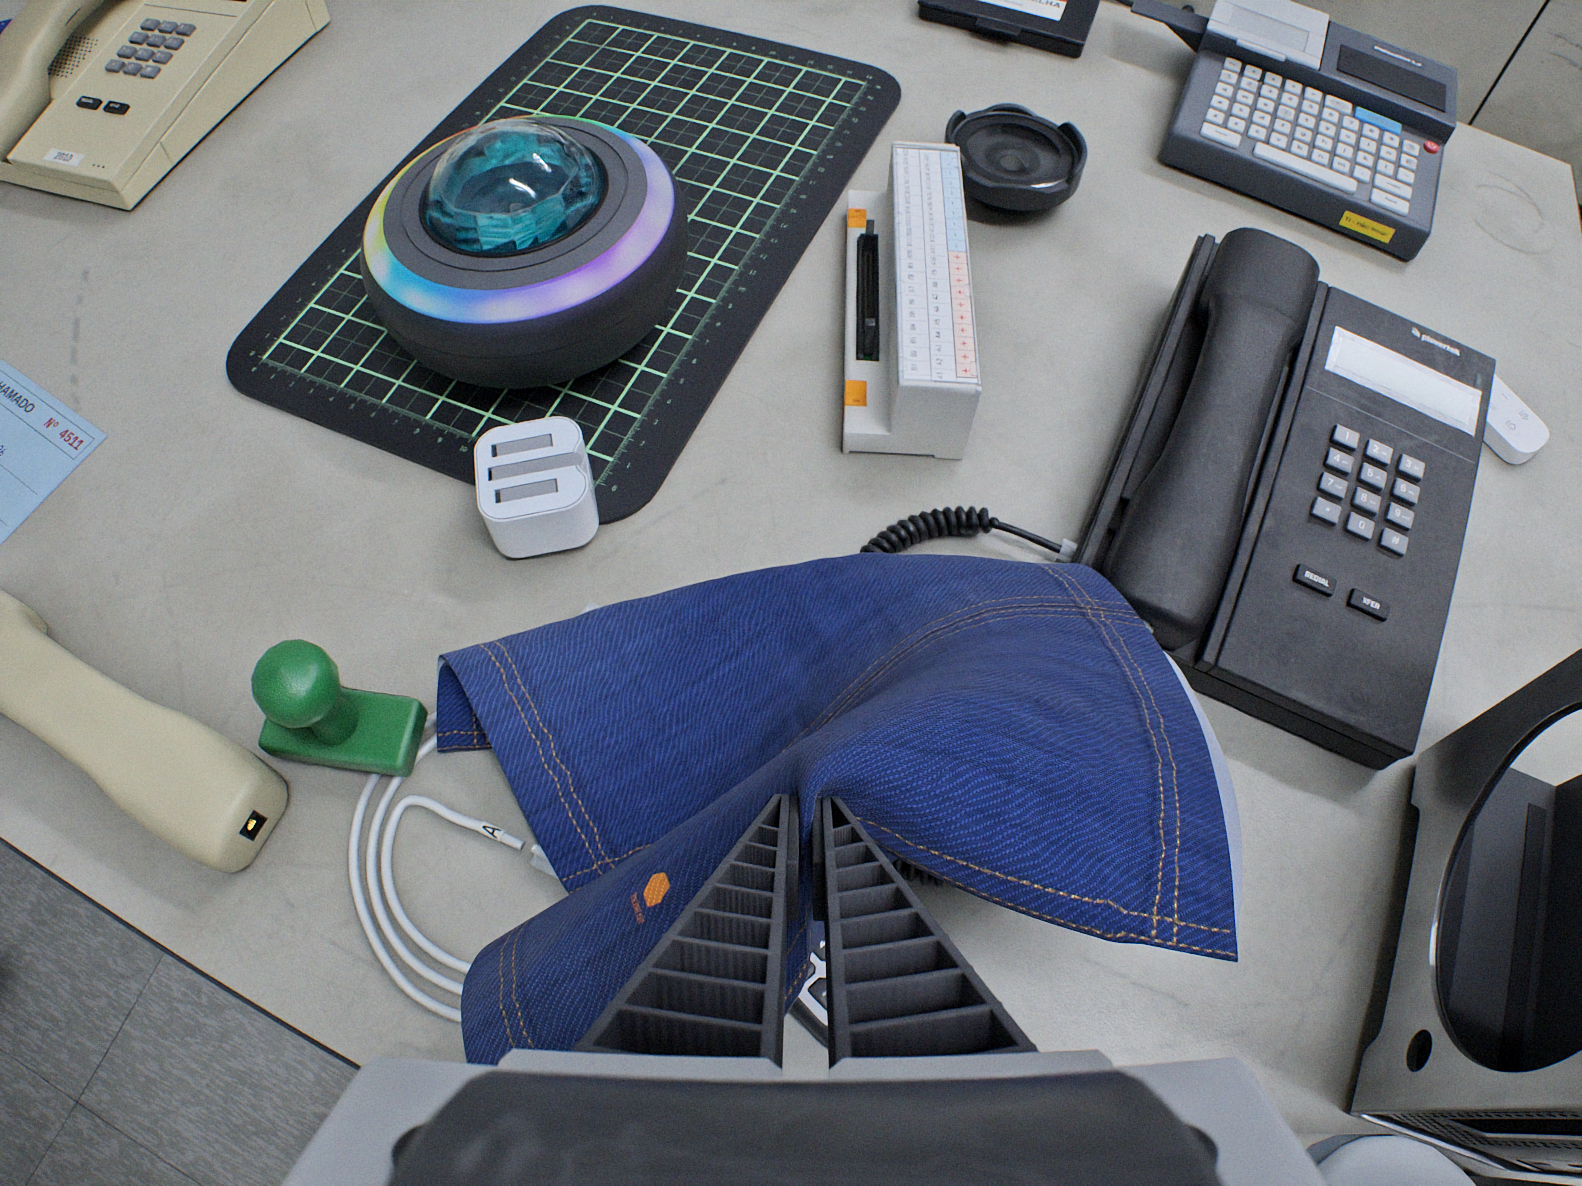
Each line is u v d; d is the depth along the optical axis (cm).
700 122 53.4
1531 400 46.3
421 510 40.8
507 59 56.6
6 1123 88.1
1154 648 30.3
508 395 43.4
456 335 37.7
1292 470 38.1
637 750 35.1
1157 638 36.0
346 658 37.3
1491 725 31.2
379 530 40.2
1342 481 37.5
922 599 34.0
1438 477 37.7
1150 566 34.6
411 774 35.2
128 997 95.5
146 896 32.3
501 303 37.2
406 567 39.4
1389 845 34.7
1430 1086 25.9
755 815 20.8
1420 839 33.1
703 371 44.3
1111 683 26.5
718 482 41.8
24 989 94.9
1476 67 152.2
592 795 34.2
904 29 59.6
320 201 50.5
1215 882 21.0
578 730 34.7
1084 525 40.4
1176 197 52.3
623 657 35.6
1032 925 33.3
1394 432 38.5
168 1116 89.9
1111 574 35.2
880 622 34.1
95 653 36.9
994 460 42.8
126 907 32.0
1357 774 36.1
